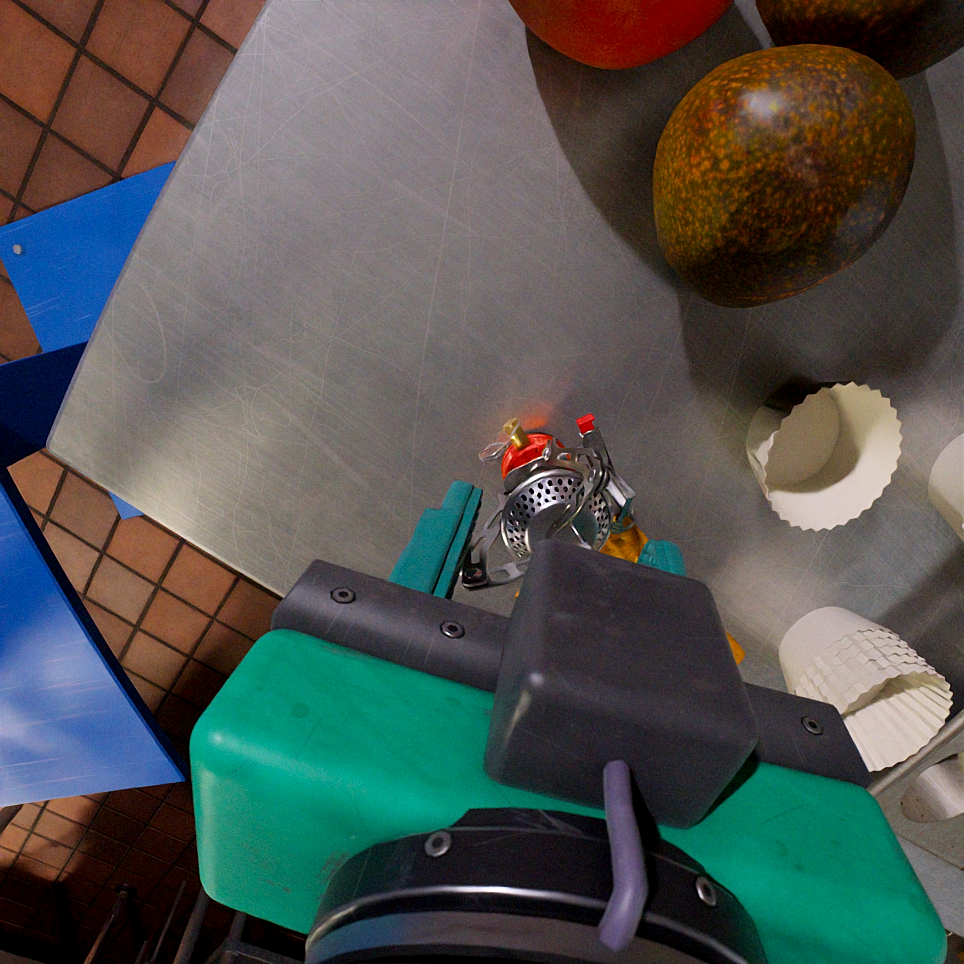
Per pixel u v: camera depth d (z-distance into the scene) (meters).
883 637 0.250
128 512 1.201
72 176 0.947
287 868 0.076
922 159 0.203
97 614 1.320
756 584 0.279
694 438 0.247
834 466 0.249
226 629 1.347
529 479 0.187
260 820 0.072
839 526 0.268
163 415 0.232
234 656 1.380
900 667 0.231
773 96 0.123
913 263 0.219
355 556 0.262
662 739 0.065
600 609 0.079
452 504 0.171
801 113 0.121
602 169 0.203
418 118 0.194
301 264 0.212
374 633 0.095
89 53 0.874
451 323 0.224
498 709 0.074
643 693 0.065
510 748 0.069
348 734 0.075
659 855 0.060
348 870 0.067
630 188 0.206
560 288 0.220
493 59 0.187
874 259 0.218
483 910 0.055
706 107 0.135
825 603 0.286
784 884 0.067
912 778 0.302
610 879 0.056
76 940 1.903
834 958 0.066
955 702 0.325
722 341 0.230
